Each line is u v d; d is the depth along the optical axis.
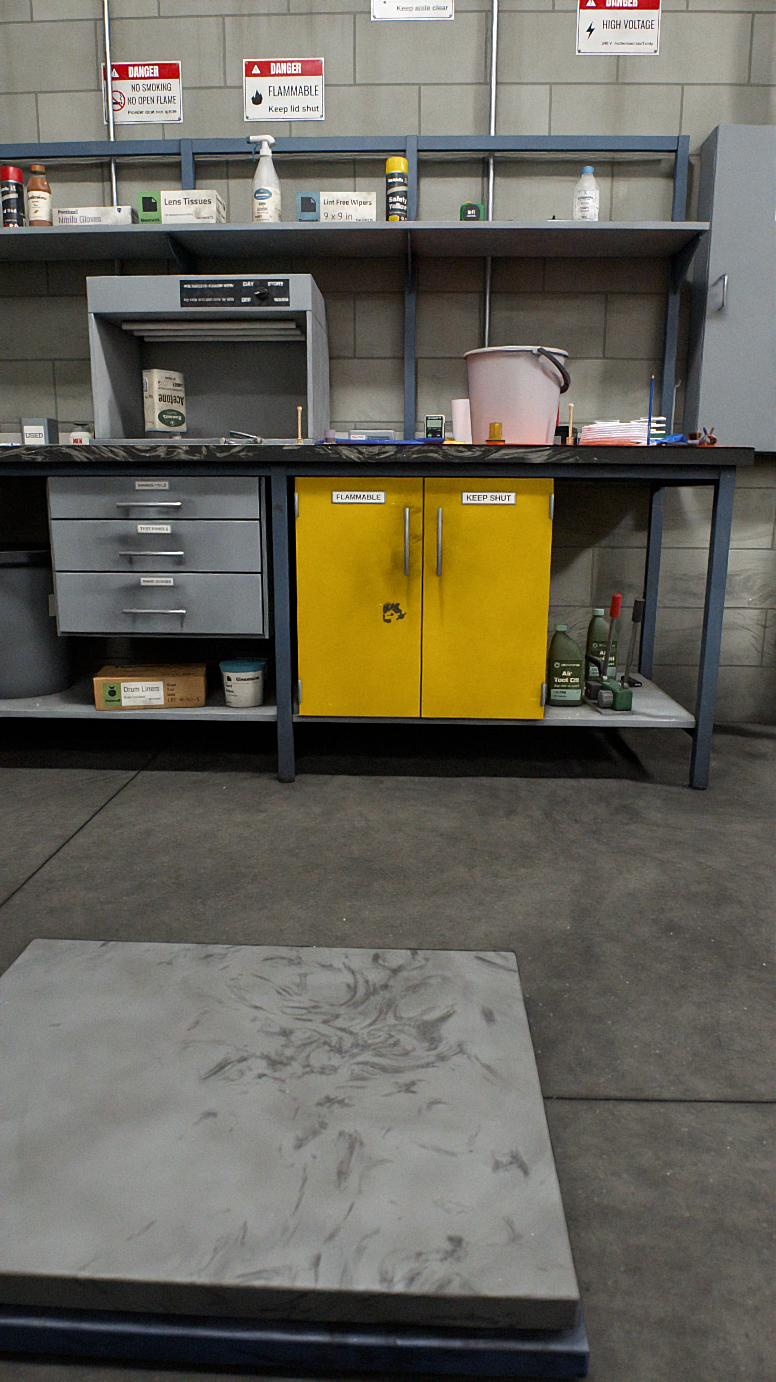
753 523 2.888
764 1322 0.815
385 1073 1.043
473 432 2.306
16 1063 1.052
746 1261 0.884
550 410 2.241
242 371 2.745
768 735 2.881
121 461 2.166
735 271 2.567
